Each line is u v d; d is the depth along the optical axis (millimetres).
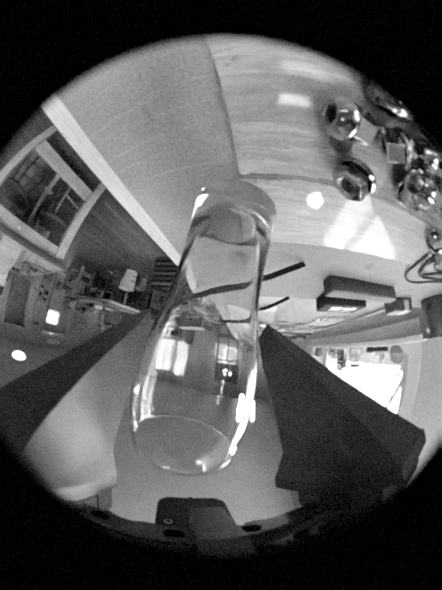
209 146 61
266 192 87
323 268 170
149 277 2928
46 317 4082
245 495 553
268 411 2559
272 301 505
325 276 189
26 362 1193
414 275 110
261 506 396
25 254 418
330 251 136
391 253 97
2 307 1103
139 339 50
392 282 150
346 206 76
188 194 99
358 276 166
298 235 122
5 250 216
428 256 62
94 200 789
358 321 637
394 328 348
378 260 120
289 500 406
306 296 278
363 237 97
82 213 725
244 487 661
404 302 177
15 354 994
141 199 103
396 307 185
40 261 528
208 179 85
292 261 171
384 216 66
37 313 2329
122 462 686
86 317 4246
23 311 2394
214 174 81
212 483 710
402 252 87
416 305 196
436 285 95
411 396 164
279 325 1055
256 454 1207
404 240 73
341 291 172
